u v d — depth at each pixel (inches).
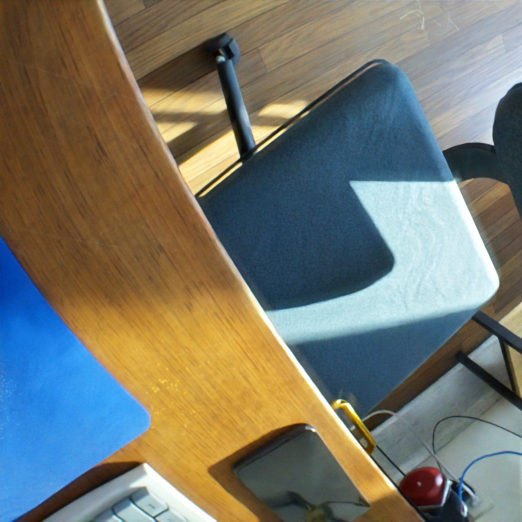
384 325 29.64
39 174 7.79
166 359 10.58
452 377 64.61
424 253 29.73
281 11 38.68
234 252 22.65
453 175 32.87
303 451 13.53
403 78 25.55
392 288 29.11
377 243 27.47
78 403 9.12
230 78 34.09
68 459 9.10
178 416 11.13
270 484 13.17
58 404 8.76
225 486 12.62
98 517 9.26
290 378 12.92
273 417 12.96
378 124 25.22
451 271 31.55
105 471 10.01
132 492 10.01
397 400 61.18
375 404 31.54
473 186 57.23
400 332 30.61
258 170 22.73
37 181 7.79
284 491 13.59
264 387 12.50
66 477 9.13
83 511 9.13
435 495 30.28
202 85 36.80
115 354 9.72
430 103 50.25
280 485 13.41
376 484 16.63
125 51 32.26
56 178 8.06
